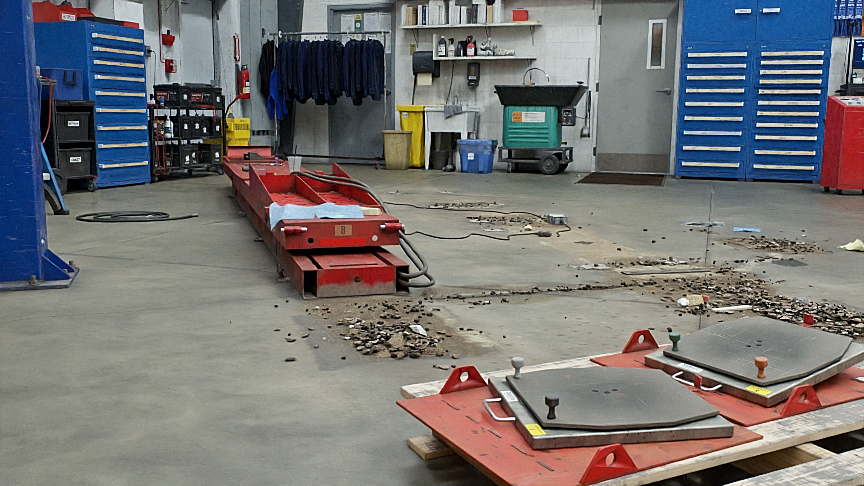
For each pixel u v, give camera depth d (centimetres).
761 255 411.7
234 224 505.8
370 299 304.2
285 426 179.8
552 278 347.5
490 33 1038.2
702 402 148.9
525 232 484.4
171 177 867.5
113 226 491.3
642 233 485.4
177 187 752.1
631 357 188.5
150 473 155.7
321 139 1140.4
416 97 1084.3
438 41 1053.7
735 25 875.0
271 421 182.7
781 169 880.0
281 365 223.4
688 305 298.6
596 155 1014.6
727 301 307.2
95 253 397.0
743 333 186.4
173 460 161.6
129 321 268.7
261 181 394.8
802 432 146.0
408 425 181.2
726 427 141.2
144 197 660.7
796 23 855.0
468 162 978.4
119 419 182.9
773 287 333.6
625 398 150.6
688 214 583.6
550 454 133.9
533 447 135.3
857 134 733.7
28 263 319.0
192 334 253.7
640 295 316.1
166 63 905.7
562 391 154.1
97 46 708.5
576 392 153.6
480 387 166.6
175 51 927.2
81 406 190.7
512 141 981.7
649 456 133.5
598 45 994.4
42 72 658.5
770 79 869.0
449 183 828.4
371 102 1110.3
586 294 316.9
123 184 750.2
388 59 1093.1
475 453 134.0
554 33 1011.5
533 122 970.4
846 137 734.6
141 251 404.1
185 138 833.4
